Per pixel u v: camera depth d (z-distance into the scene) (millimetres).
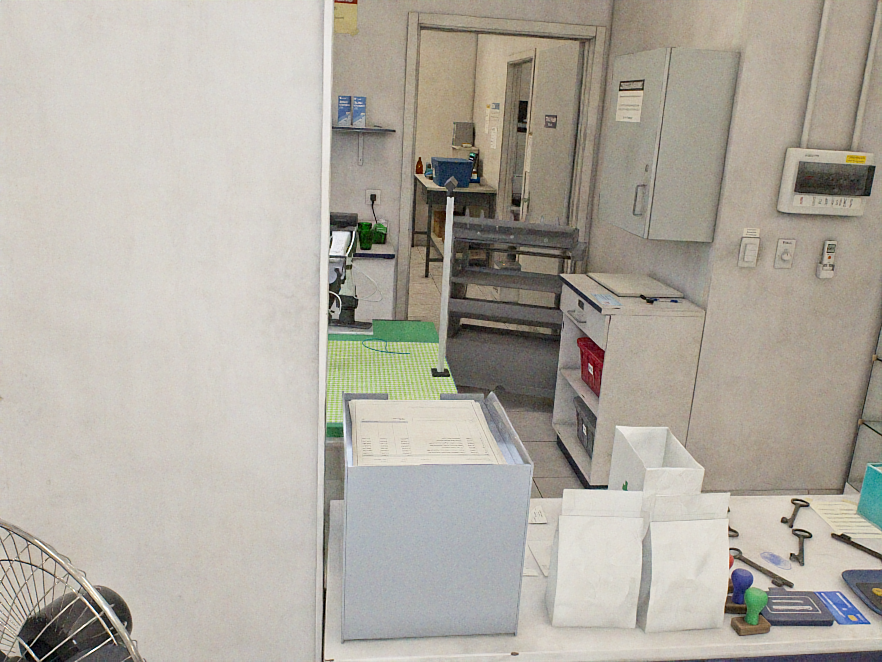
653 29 3830
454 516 1045
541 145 5407
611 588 1126
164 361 1222
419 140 9183
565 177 4808
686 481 1179
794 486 3511
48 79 1089
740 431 3396
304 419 1277
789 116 3029
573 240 4099
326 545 2575
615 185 3463
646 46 3916
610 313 3173
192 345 1220
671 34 3616
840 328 3315
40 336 1188
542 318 4241
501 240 4188
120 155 1129
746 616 1146
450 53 8952
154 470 1271
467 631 1100
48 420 1226
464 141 8971
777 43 2944
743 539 1409
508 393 4721
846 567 1335
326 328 1227
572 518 1127
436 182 7773
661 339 3233
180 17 1088
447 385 2533
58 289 1171
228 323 1218
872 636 1153
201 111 1126
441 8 4310
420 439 1168
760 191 3100
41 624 876
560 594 1126
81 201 1140
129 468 1264
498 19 4351
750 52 2941
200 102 1123
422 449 1133
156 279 1185
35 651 927
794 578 1295
